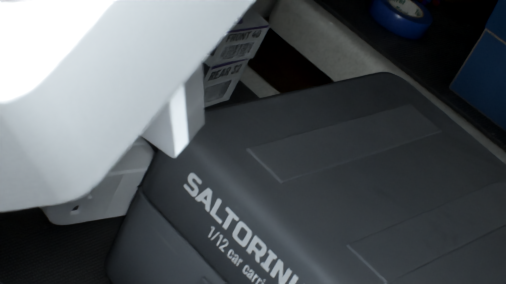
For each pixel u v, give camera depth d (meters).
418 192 0.618
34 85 0.081
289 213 0.547
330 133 0.626
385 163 0.628
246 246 0.546
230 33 0.763
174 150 0.164
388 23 1.070
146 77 0.097
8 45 0.080
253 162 0.569
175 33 0.096
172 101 0.145
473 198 0.637
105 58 0.088
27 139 0.087
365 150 0.627
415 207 0.604
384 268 0.542
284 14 1.061
